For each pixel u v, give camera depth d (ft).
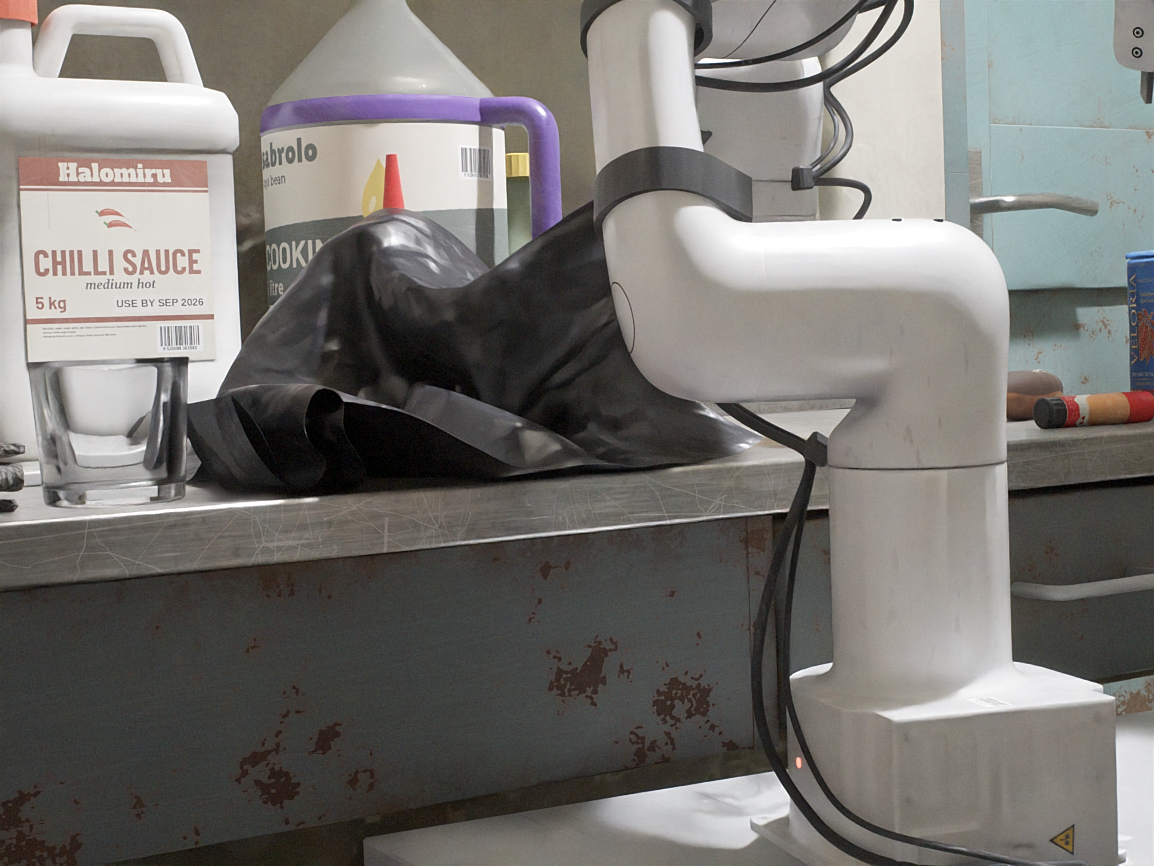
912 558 2.768
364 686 3.139
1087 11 6.403
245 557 2.947
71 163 3.864
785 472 3.498
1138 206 6.499
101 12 4.052
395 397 3.647
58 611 2.869
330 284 3.683
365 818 4.787
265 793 3.052
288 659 3.067
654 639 3.441
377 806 3.157
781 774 2.799
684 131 2.778
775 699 3.590
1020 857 2.676
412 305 3.499
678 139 2.765
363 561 3.133
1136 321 4.367
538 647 3.313
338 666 3.114
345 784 3.125
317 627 3.093
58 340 3.858
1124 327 6.531
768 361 2.738
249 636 3.031
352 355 3.665
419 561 3.188
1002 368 2.805
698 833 3.011
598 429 3.577
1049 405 4.101
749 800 3.210
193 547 2.903
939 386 2.756
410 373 3.635
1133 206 6.486
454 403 3.341
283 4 4.624
